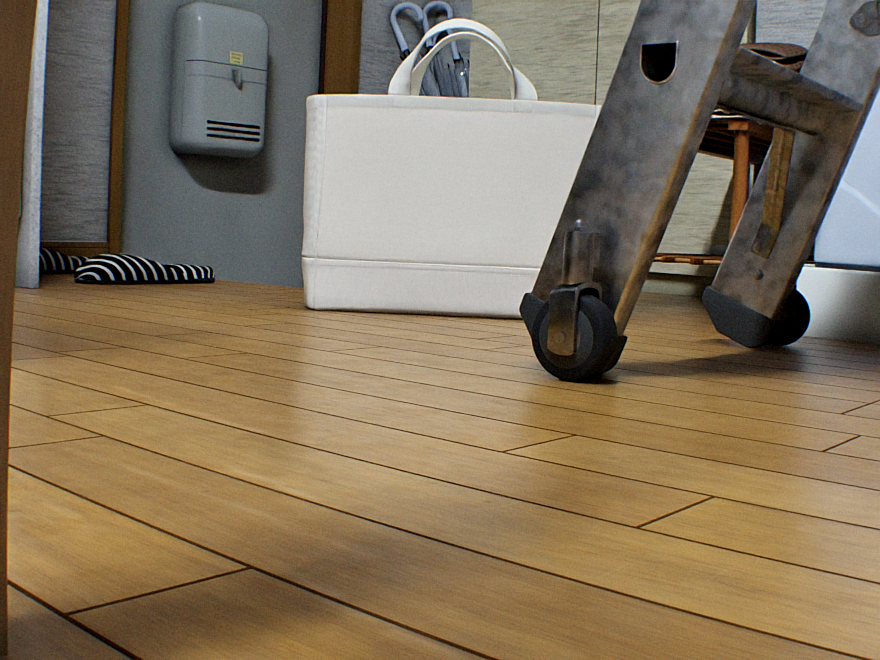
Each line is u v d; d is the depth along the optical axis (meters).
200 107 2.544
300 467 0.519
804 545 0.413
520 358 1.009
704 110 0.825
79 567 0.350
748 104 0.959
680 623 0.324
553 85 2.472
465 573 0.368
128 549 0.374
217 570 0.358
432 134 1.426
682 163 0.839
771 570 0.380
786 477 0.536
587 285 0.854
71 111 2.255
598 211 0.883
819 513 0.464
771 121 1.043
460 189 1.431
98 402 0.670
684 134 0.827
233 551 0.380
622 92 0.860
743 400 0.798
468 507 0.458
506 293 1.442
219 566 0.362
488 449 0.584
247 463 0.522
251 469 0.510
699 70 0.814
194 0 2.607
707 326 1.485
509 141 1.422
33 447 0.529
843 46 1.108
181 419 0.628
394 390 0.779
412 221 1.437
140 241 2.574
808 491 0.506
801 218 1.156
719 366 1.012
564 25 2.440
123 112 2.345
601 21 2.371
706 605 0.341
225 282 2.038
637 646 0.305
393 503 0.459
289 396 0.731
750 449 0.608
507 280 1.439
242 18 2.615
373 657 0.291
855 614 0.333
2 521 0.265
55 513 0.413
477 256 1.435
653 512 0.460
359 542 0.400
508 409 0.717
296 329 1.192
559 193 1.428
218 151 2.614
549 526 0.432
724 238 2.204
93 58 2.280
